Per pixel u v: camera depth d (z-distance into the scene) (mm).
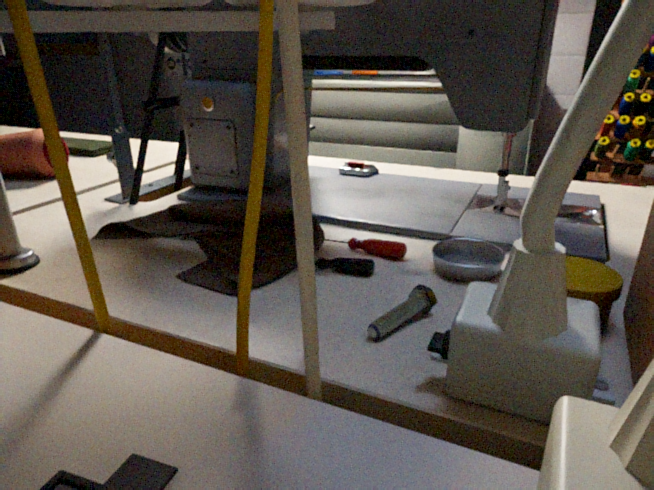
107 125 2283
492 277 403
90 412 246
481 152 1460
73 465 216
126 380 268
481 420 258
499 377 253
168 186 670
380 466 213
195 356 334
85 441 228
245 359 305
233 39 562
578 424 166
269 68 281
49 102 257
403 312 336
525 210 232
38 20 364
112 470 213
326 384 291
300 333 335
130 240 493
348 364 303
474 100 477
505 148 514
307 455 219
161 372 274
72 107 2337
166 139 2222
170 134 2203
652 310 266
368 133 1594
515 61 450
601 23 1387
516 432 250
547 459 170
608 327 338
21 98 2414
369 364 303
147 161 804
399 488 203
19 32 239
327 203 567
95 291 305
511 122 470
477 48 460
